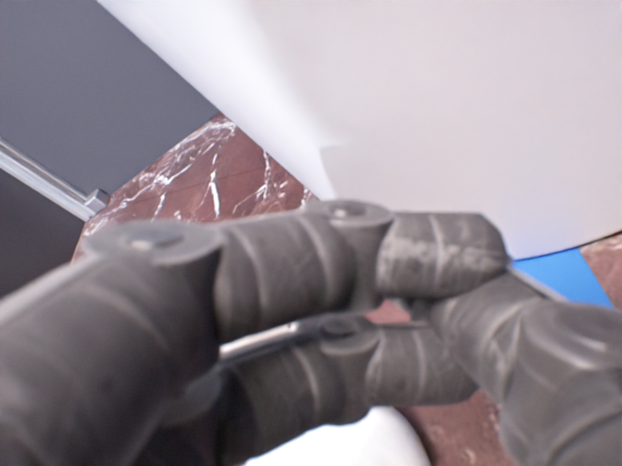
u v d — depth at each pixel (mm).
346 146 173
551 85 138
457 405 195
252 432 73
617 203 177
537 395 66
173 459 61
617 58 134
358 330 92
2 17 440
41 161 552
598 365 59
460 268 82
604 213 181
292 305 71
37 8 437
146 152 554
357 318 96
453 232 83
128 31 457
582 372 59
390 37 129
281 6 127
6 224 506
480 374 80
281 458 218
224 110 203
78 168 563
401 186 184
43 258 523
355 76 142
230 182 421
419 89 142
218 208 408
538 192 172
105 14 445
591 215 182
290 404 77
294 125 174
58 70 479
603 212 181
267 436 75
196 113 524
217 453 72
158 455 60
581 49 130
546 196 174
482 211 185
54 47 463
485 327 78
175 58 175
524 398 68
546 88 139
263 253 68
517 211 182
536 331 66
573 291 191
